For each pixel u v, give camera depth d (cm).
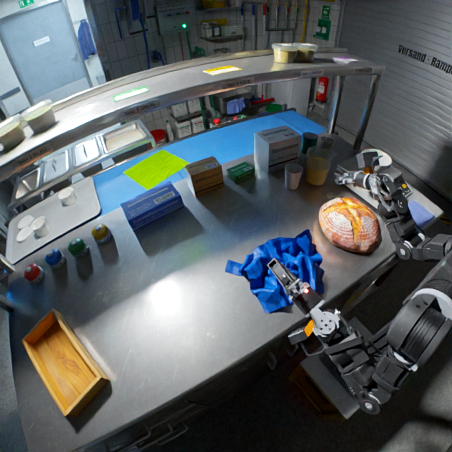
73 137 47.5
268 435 124.7
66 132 45.6
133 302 71.6
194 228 88.2
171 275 77.2
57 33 303.1
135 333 66.2
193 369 61.5
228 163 111.1
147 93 54.4
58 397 50.6
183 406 74.1
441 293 38.7
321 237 86.7
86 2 131.0
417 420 125.4
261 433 125.3
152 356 62.9
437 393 133.7
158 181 110.2
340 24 221.5
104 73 193.5
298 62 73.1
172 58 222.2
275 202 96.2
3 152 43.1
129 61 199.5
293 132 100.6
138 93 54.5
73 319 67.4
